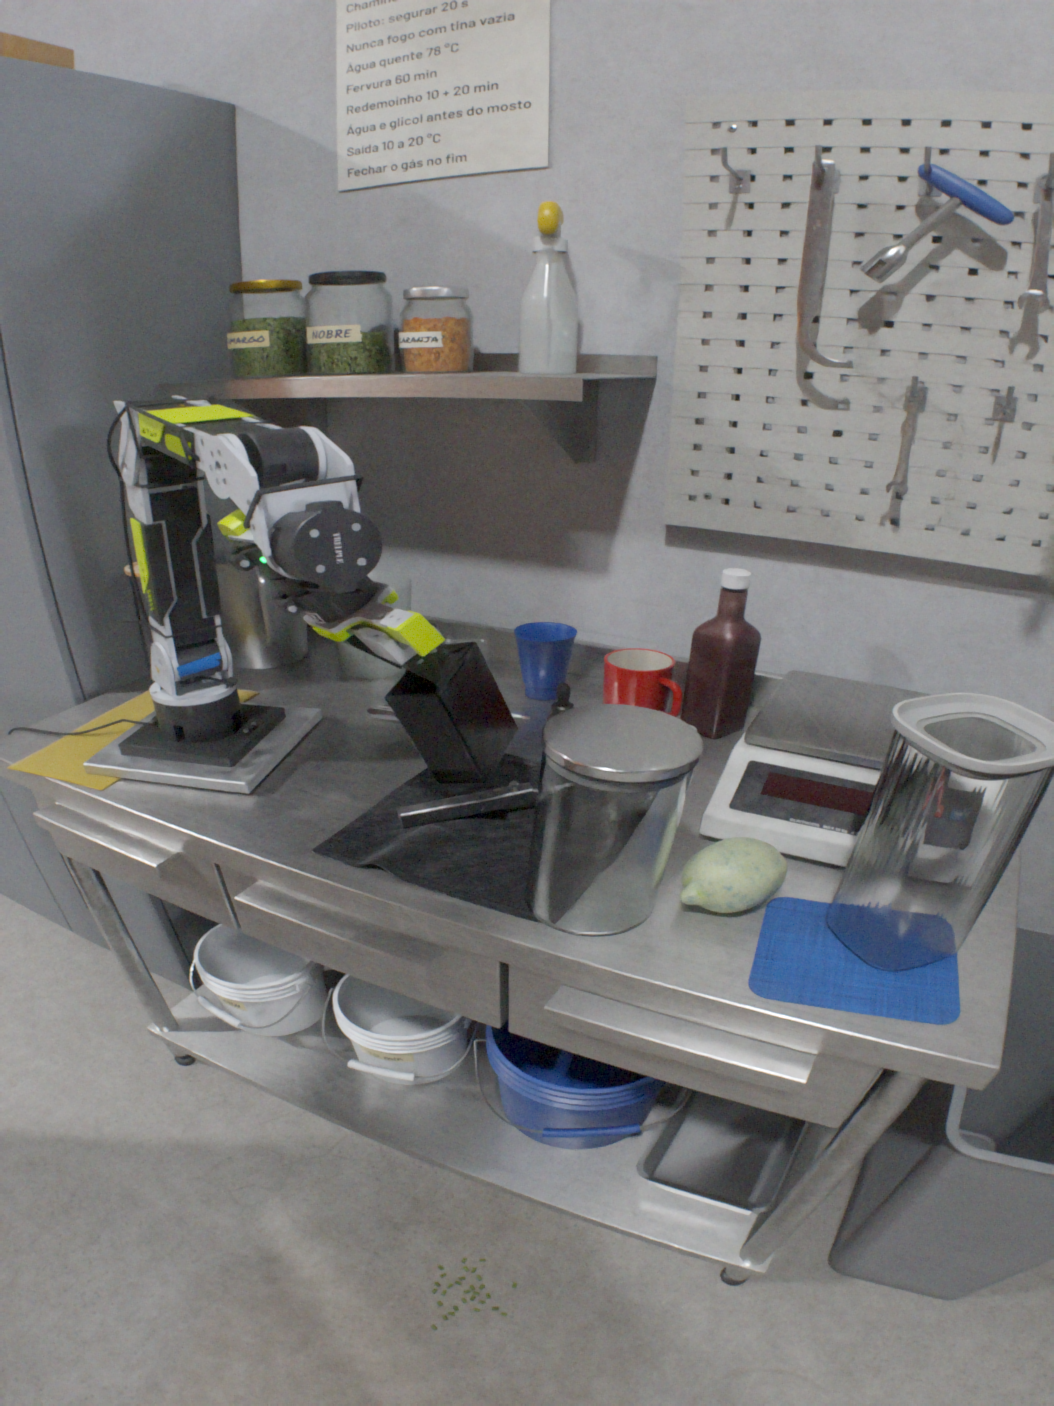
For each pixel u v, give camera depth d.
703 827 0.774
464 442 1.089
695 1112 1.168
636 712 0.622
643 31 0.689
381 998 1.326
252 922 0.859
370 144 0.890
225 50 0.879
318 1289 0.963
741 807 0.764
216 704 0.891
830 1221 1.068
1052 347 0.697
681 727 0.603
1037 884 1.050
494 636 1.198
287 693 1.107
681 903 0.698
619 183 0.811
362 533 0.523
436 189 0.899
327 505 0.502
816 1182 0.727
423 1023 1.356
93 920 1.530
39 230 0.794
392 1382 0.824
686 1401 0.793
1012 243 0.679
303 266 1.037
